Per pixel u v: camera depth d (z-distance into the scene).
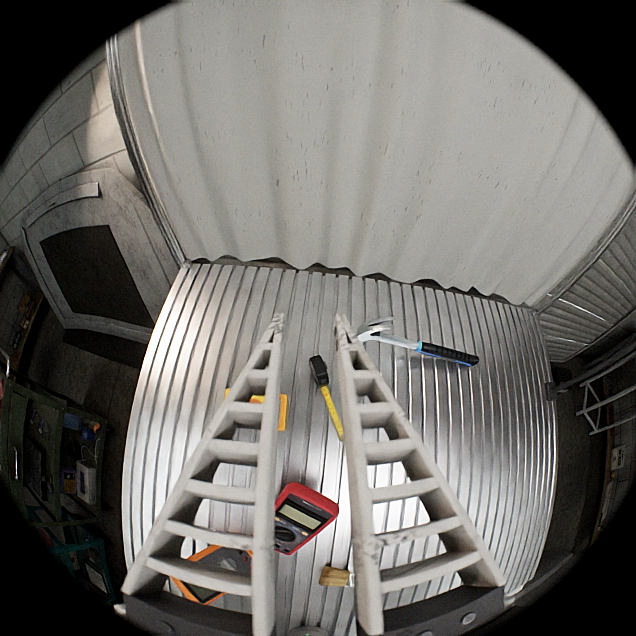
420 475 0.059
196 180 0.417
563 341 1.090
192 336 0.522
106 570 0.369
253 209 0.496
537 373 0.524
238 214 0.496
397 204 0.440
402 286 0.627
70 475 0.624
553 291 0.749
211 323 0.541
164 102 0.228
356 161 0.374
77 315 1.139
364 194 0.431
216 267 0.621
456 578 0.255
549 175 0.258
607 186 0.158
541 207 0.330
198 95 0.235
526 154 0.243
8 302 0.798
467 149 0.286
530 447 0.415
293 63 0.199
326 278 0.620
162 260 0.756
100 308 1.051
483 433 0.447
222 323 0.543
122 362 1.196
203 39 0.132
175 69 0.177
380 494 0.050
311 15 0.115
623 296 0.536
